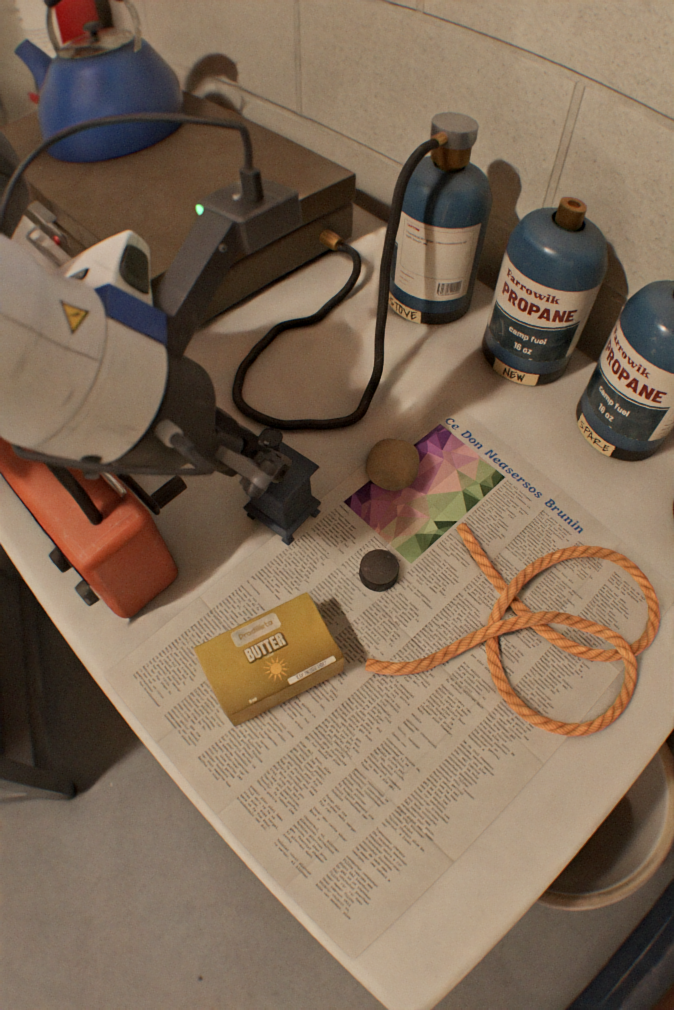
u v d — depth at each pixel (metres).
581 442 0.618
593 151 0.525
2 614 1.128
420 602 0.534
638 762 0.472
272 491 0.494
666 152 0.470
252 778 0.462
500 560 0.554
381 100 0.668
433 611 0.530
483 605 0.533
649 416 0.541
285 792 0.458
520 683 0.502
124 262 0.309
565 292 0.531
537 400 0.642
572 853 0.440
